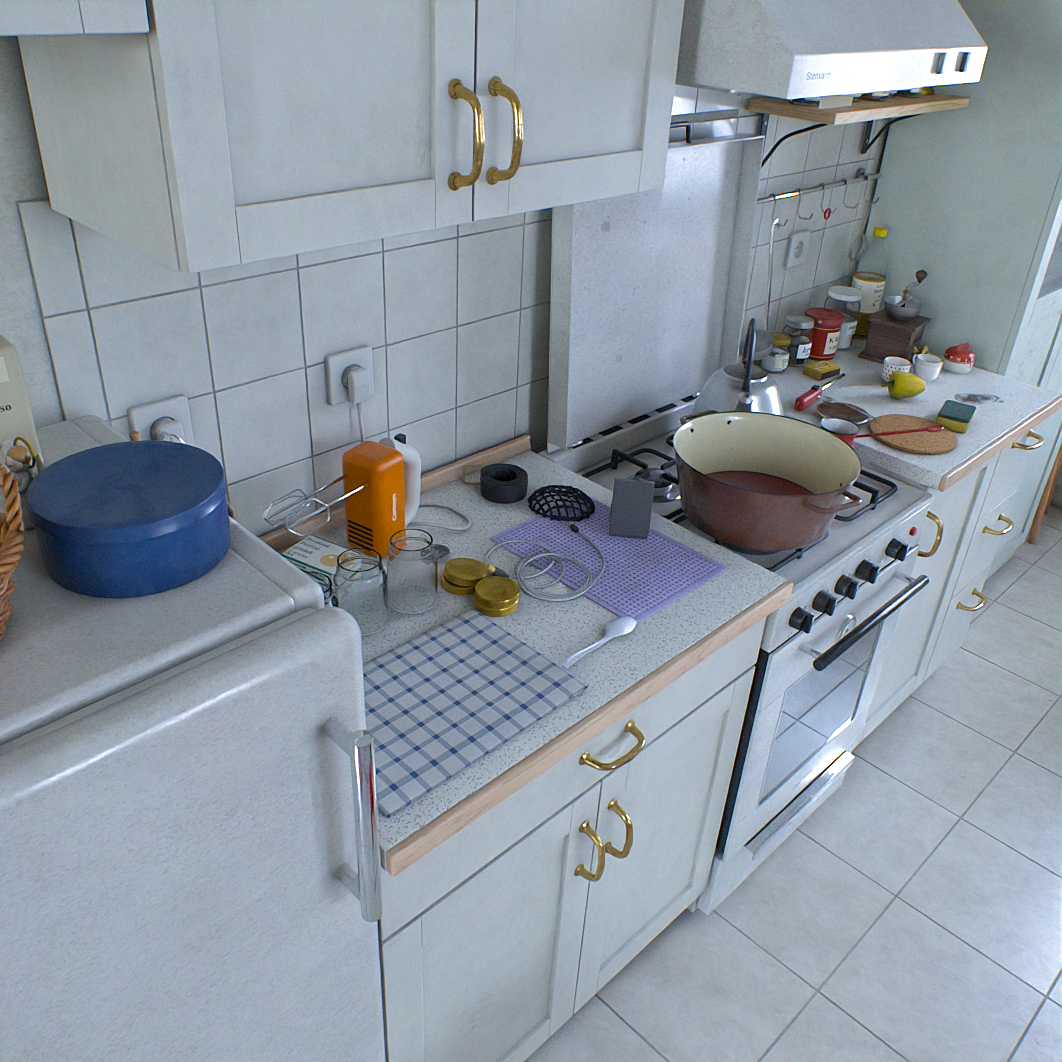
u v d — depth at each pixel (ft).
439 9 3.207
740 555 5.484
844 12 4.368
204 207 2.909
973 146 7.402
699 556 5.130
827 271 8.103
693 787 5.497
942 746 8.260
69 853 2.382
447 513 5.391
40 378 3.838
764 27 4.000
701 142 5.834
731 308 6.813
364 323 4.866
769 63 4.039
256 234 3.069
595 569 4.970
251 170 2.996
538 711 4.015
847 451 5.516
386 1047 4.130
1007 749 8.268
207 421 4.451
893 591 6.374
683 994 6.158
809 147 7.131
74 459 3.013
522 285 5.567
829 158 7.394
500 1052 5.074
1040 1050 5.946
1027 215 7.296
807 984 6.268
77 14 2.457
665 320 6.395
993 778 7.967
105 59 2.865
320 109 3.078
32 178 3.522
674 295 6.367
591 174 4.049
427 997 4.240
